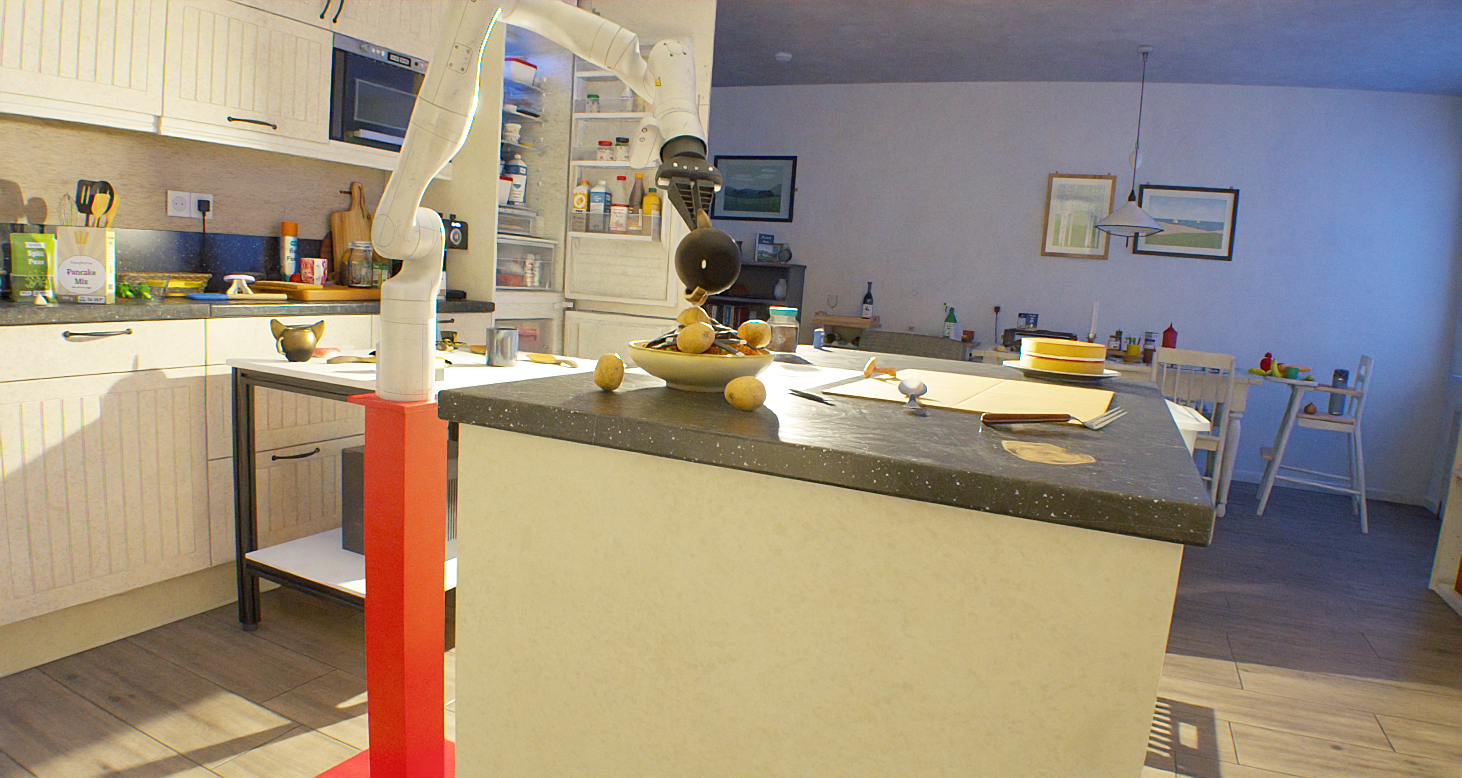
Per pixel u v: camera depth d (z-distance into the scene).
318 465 2.680
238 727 1.844
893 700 0.859
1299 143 5.140
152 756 1.686
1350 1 3.569
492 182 3.287
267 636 2.313
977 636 0.817
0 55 1.854
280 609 2.500
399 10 3.003
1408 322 4.983
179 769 1.657
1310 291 5.207
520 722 1.066
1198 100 5.360
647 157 1.272
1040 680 0.796
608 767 1.016
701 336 1.105
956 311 6.151
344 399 2.056
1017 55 5.169
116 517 2.088
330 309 2.627
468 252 3.369
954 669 0.829
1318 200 5.131
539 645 1.040
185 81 2.320
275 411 2.510
